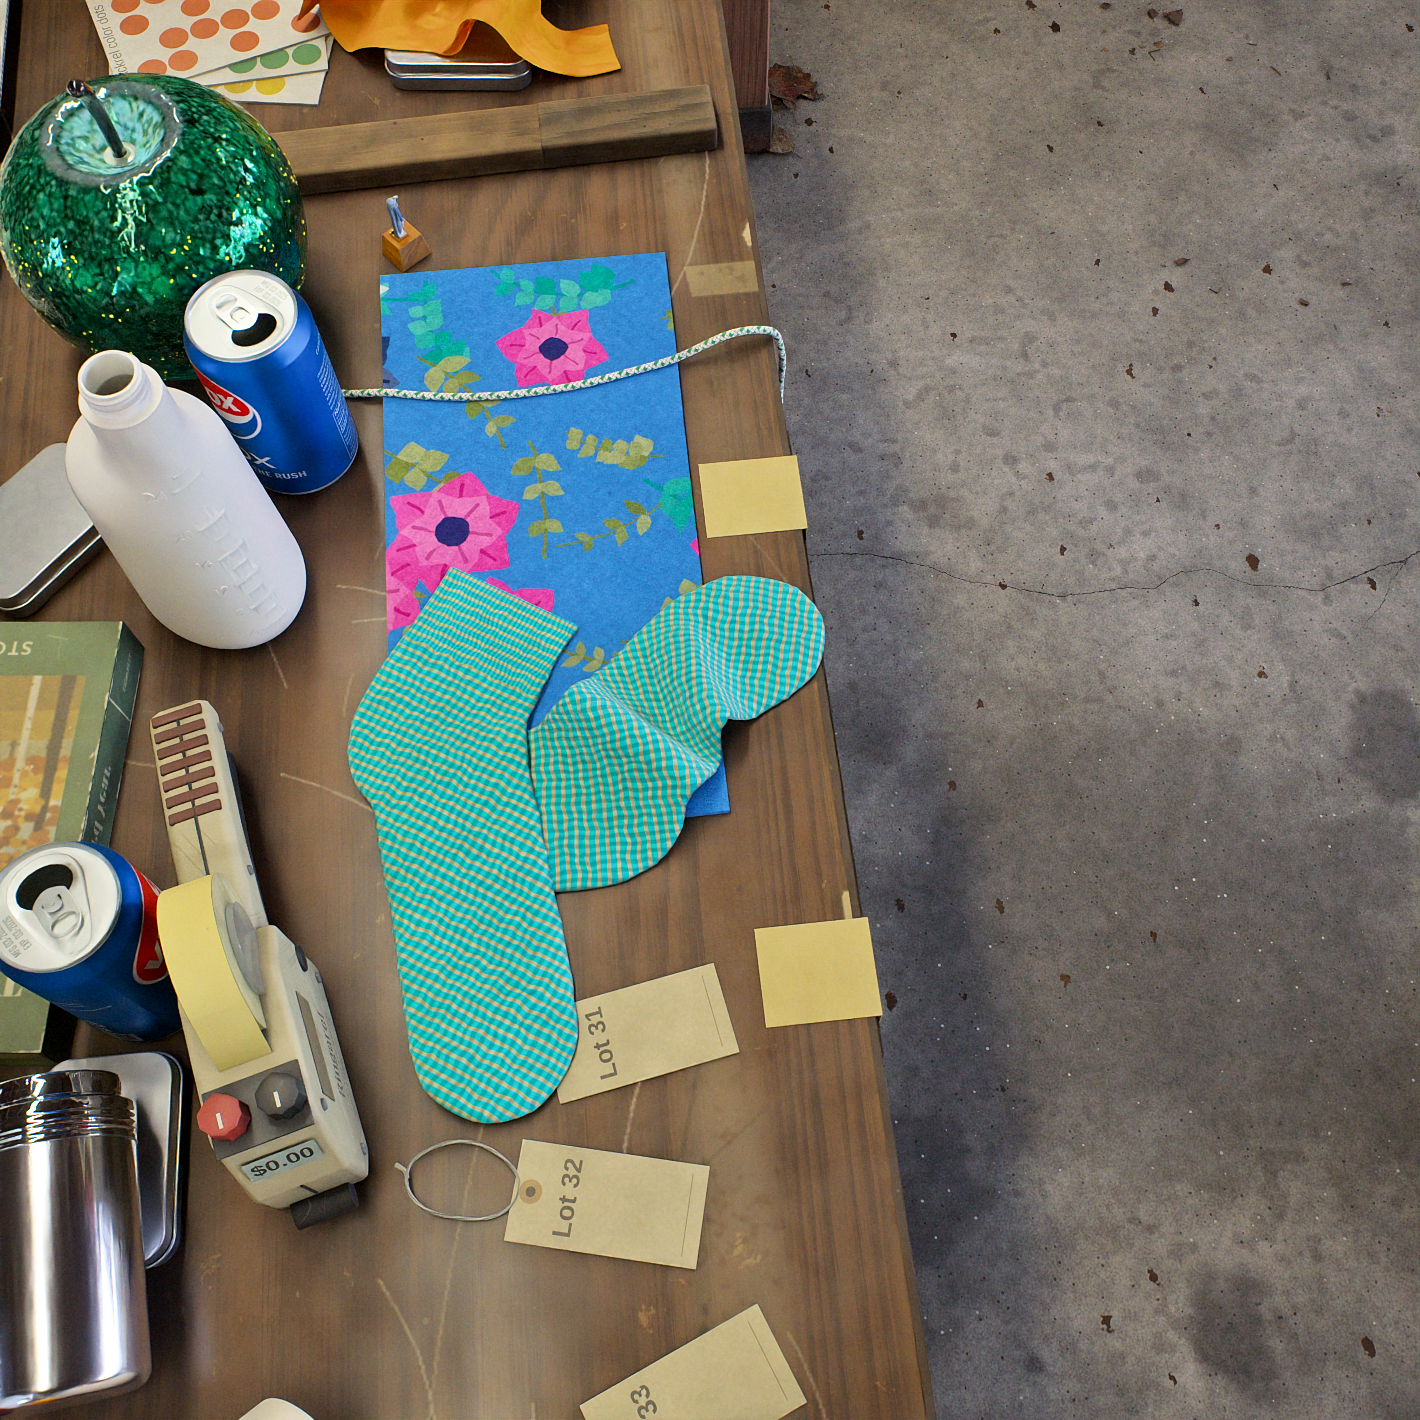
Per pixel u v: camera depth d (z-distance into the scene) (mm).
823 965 699
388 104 935
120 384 636
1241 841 1503
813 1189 657
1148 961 1452
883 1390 622
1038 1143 1380
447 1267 645
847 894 713
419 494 807
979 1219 1352
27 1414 576
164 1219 634
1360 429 1712
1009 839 1506
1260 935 1461
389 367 844
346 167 888
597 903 713
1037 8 2005
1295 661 1587
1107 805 1520
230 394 722
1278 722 1558
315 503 810
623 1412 618
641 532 796
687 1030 685
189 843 649
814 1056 681
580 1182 657
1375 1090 1397
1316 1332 1310
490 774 726
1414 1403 1285
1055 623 1610
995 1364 1302
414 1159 658
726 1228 650
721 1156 663
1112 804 1521
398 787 727
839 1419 618
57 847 603
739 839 726
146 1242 630
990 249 1830
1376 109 1921
